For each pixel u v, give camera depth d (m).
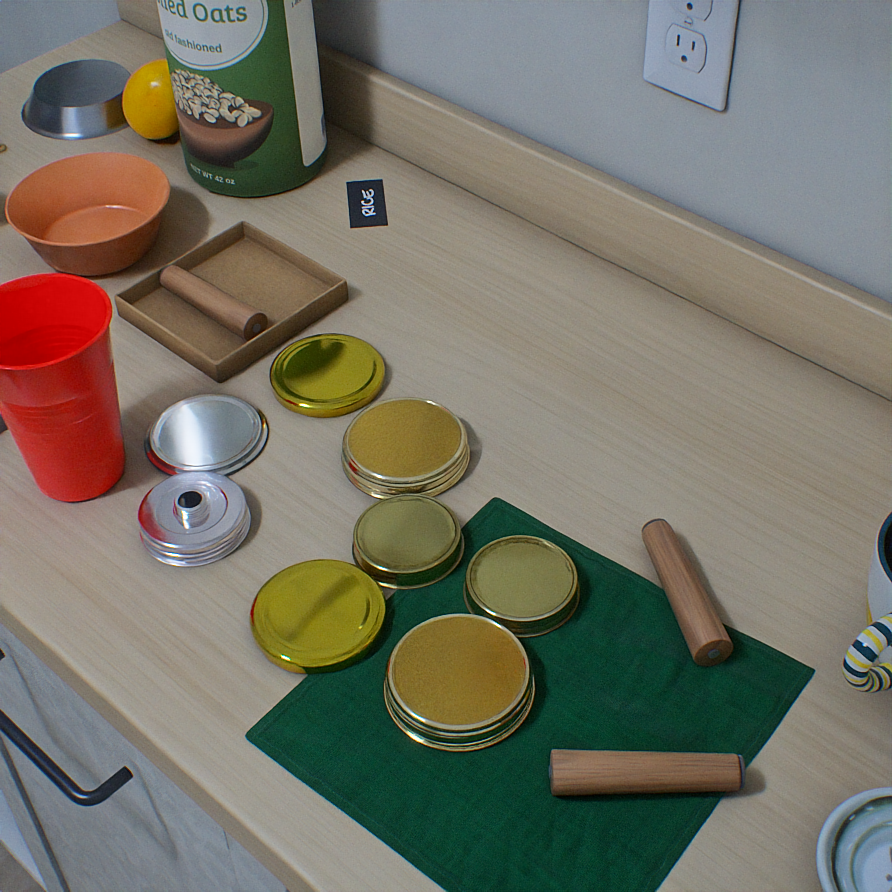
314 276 1.090
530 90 1.083
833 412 0.970
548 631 0.832
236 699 0.805
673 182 1.030
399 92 1.172
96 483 0.916
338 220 1.155
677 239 1.036
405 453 0.925
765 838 0.732
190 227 1.153
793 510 0.903
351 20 1.191
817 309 0.977
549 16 1.027
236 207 1.173
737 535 0.889
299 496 0.923
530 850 0.729
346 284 1.065
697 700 0.796
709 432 0.959
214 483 0.909
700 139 0.989
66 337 0.913
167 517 0.889
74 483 0.907
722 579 0.862
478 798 0.753
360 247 1.127
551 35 1.036
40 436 0.870
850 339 0.970
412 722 0.772
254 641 0.829
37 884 1.720
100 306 0.879
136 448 0.961
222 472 0.937
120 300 1.051
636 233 1.063
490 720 0.767
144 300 1.076
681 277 1.055
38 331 0.906
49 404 0.848
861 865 0.710
